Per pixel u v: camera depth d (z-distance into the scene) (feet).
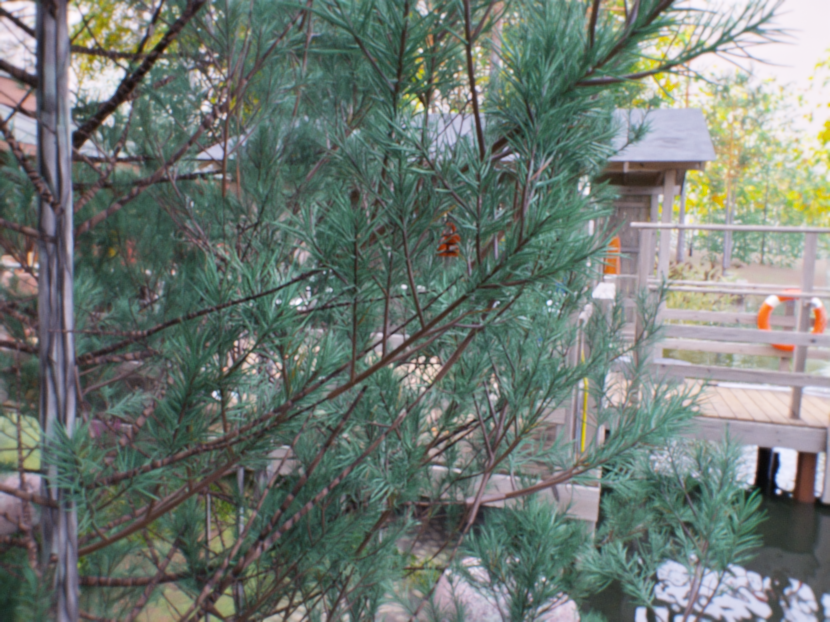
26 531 3.416
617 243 36.989
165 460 2.613
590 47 1.495
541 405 2.962
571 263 1.509
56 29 2.485
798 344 16.068
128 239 4.719
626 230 37.154
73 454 2.400
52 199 2.393
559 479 3.811
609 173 36.582
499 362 4.854
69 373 2.607
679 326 16.820
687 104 148.984
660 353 26.638
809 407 18.446
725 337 16.529
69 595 2.678
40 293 3.503
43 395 3.537
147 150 7.685
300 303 2.694
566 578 5.372
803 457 16.656
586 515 11.621
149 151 7.696
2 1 2.767
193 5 2.559
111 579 3.598
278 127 4.262
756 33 1.508
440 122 32.449
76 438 2.450
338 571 4.492
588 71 1.550
